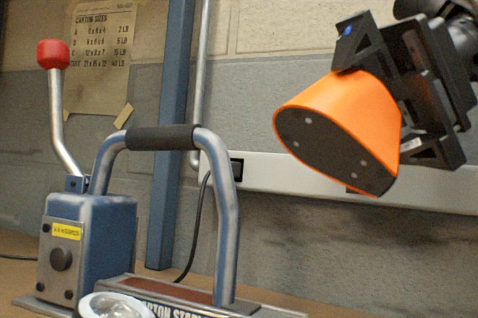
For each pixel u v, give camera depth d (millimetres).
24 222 877
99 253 459
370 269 549
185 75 681
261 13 651
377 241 548
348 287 560
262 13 651
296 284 594
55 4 881
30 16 917
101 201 459
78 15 841
